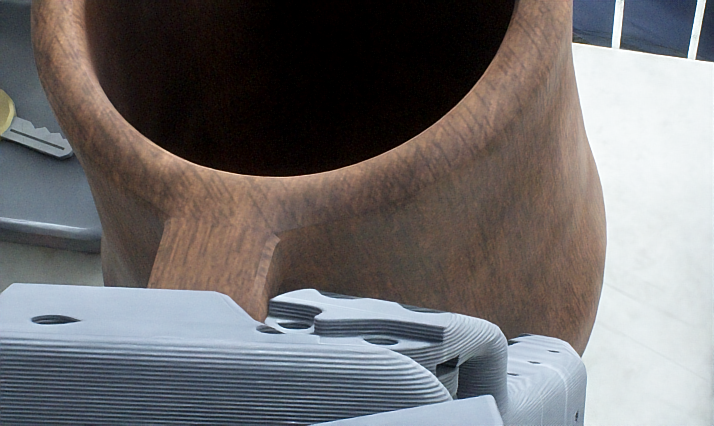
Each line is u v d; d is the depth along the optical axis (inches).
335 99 15.31
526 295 11.68
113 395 4.68
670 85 17.63
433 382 4.74
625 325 16.00
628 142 17.26
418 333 5.17
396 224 9.66
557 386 6.87
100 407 4.68
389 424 4.37
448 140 9.48
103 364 4.67
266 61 14.30
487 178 9.85
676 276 16.25
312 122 15.57
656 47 26.15
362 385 4.67
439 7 13.12
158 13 12.29
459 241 10.26
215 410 4.68
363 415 4.69
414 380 4.70
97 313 5.08
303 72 14.76
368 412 4.68
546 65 9.74
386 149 15.99
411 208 9.56
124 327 4.89
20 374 4.66
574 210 11.91
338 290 10.22
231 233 9.36
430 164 9.44
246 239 9.33
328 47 14.40
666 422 15.35
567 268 12.20
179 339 4.76
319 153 15.99
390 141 15.87
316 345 4.76
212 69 13.78
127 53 11.96
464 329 5.36
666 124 17.33
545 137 10.37
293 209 9.41
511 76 9.63
